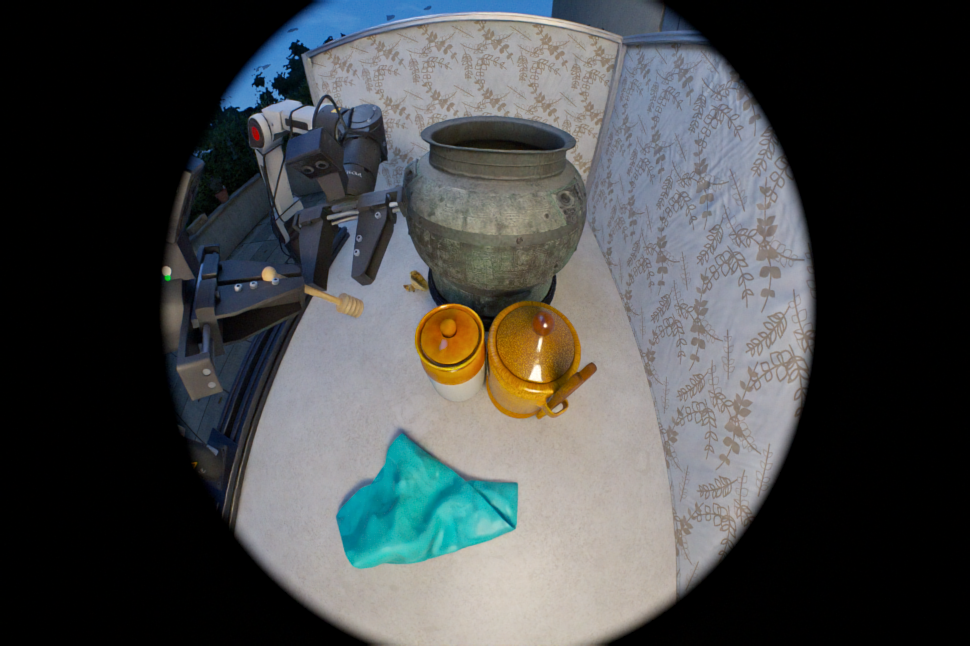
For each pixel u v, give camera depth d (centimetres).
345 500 27.3
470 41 41.2
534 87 50.5
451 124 36.0
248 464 26.3
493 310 43.4
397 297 53.3
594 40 37.4
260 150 26.4
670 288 36.1
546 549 24.8
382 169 70.8
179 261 5.9
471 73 48.2
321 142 13.3
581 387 41.0
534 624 17.2
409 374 42.0
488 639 15.8
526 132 39.0
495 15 34.8
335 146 15.5
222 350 8.9
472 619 17.9
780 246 13.4
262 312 12.5
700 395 26.4
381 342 45.8
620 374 42.4
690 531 19.9
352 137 21.4
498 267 30.9
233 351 110.8
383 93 50.9
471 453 34.1
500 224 27.1
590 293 55.5
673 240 34.7
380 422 36.1
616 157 53.1
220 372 99.4
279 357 40.3
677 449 29.0
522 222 27.2
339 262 61.1
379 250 22.0
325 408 36.4
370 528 21.9
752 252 17.9
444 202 27.6
